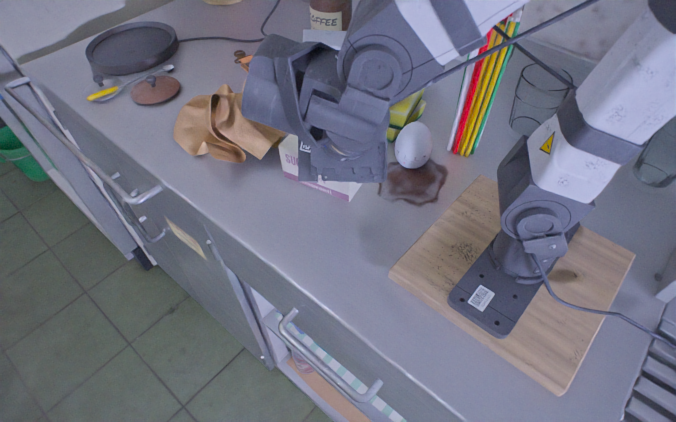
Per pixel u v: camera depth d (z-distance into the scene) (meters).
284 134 0.651
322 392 1.104
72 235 1.623
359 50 0.271
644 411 0.382
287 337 0.542
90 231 1.635
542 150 0.335
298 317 0.585
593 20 0.603
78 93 0.739
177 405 1.210
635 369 0.406
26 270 1.521
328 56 0.327
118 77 0.768
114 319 1.390
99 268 1.522
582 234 0.493
